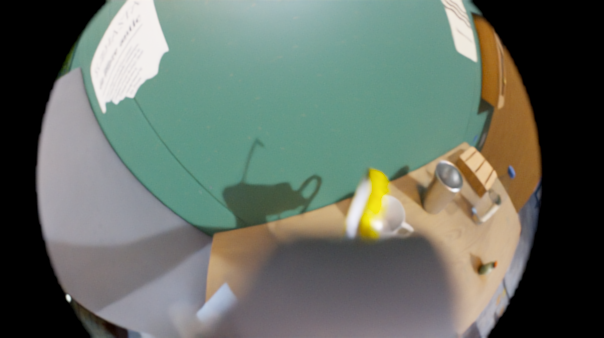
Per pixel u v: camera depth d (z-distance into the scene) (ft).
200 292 0.957
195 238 1.317
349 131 0.732
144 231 0.692
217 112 0.583
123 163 0.593
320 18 0.290
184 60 0.341
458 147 0.780
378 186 0.251
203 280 1.103
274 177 0.938
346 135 0.751
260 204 1.140
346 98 0.591
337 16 0.271
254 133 0.699
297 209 1.242
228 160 0.800
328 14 0.269
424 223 0.681
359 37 0.341
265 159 0.827
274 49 0.408
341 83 0.534
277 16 0.283
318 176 0.970
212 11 0.192
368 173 0.346
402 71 0.427
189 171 0.817
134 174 0.725
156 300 0.419
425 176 0.913
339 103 0.612
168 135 0.598
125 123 0.407
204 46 0.326
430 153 0.890
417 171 0.998
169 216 1.066
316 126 0.703
